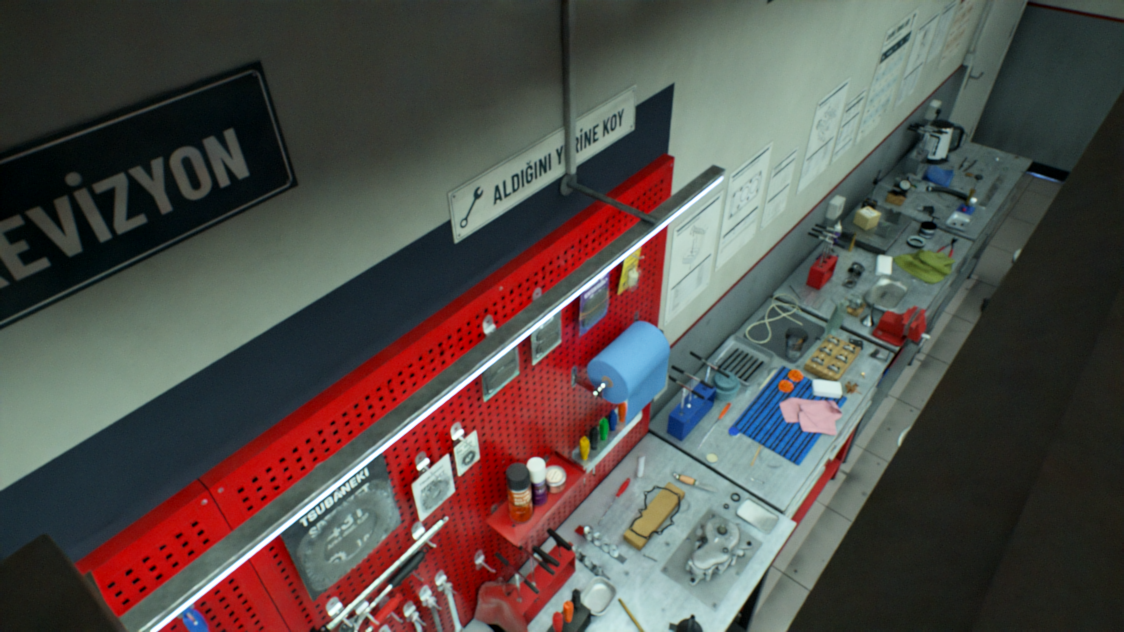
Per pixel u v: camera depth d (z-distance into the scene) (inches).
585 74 62.45
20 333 36.06
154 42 35.11
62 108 33.34
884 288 134.65
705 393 110.97
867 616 12.59
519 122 58.37
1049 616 9.78
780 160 108.36
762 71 90.15
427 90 49.50
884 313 126.53
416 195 52.91
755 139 97.66
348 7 42.26
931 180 162.10
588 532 96.54
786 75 96.54
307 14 40.50
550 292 56.06
